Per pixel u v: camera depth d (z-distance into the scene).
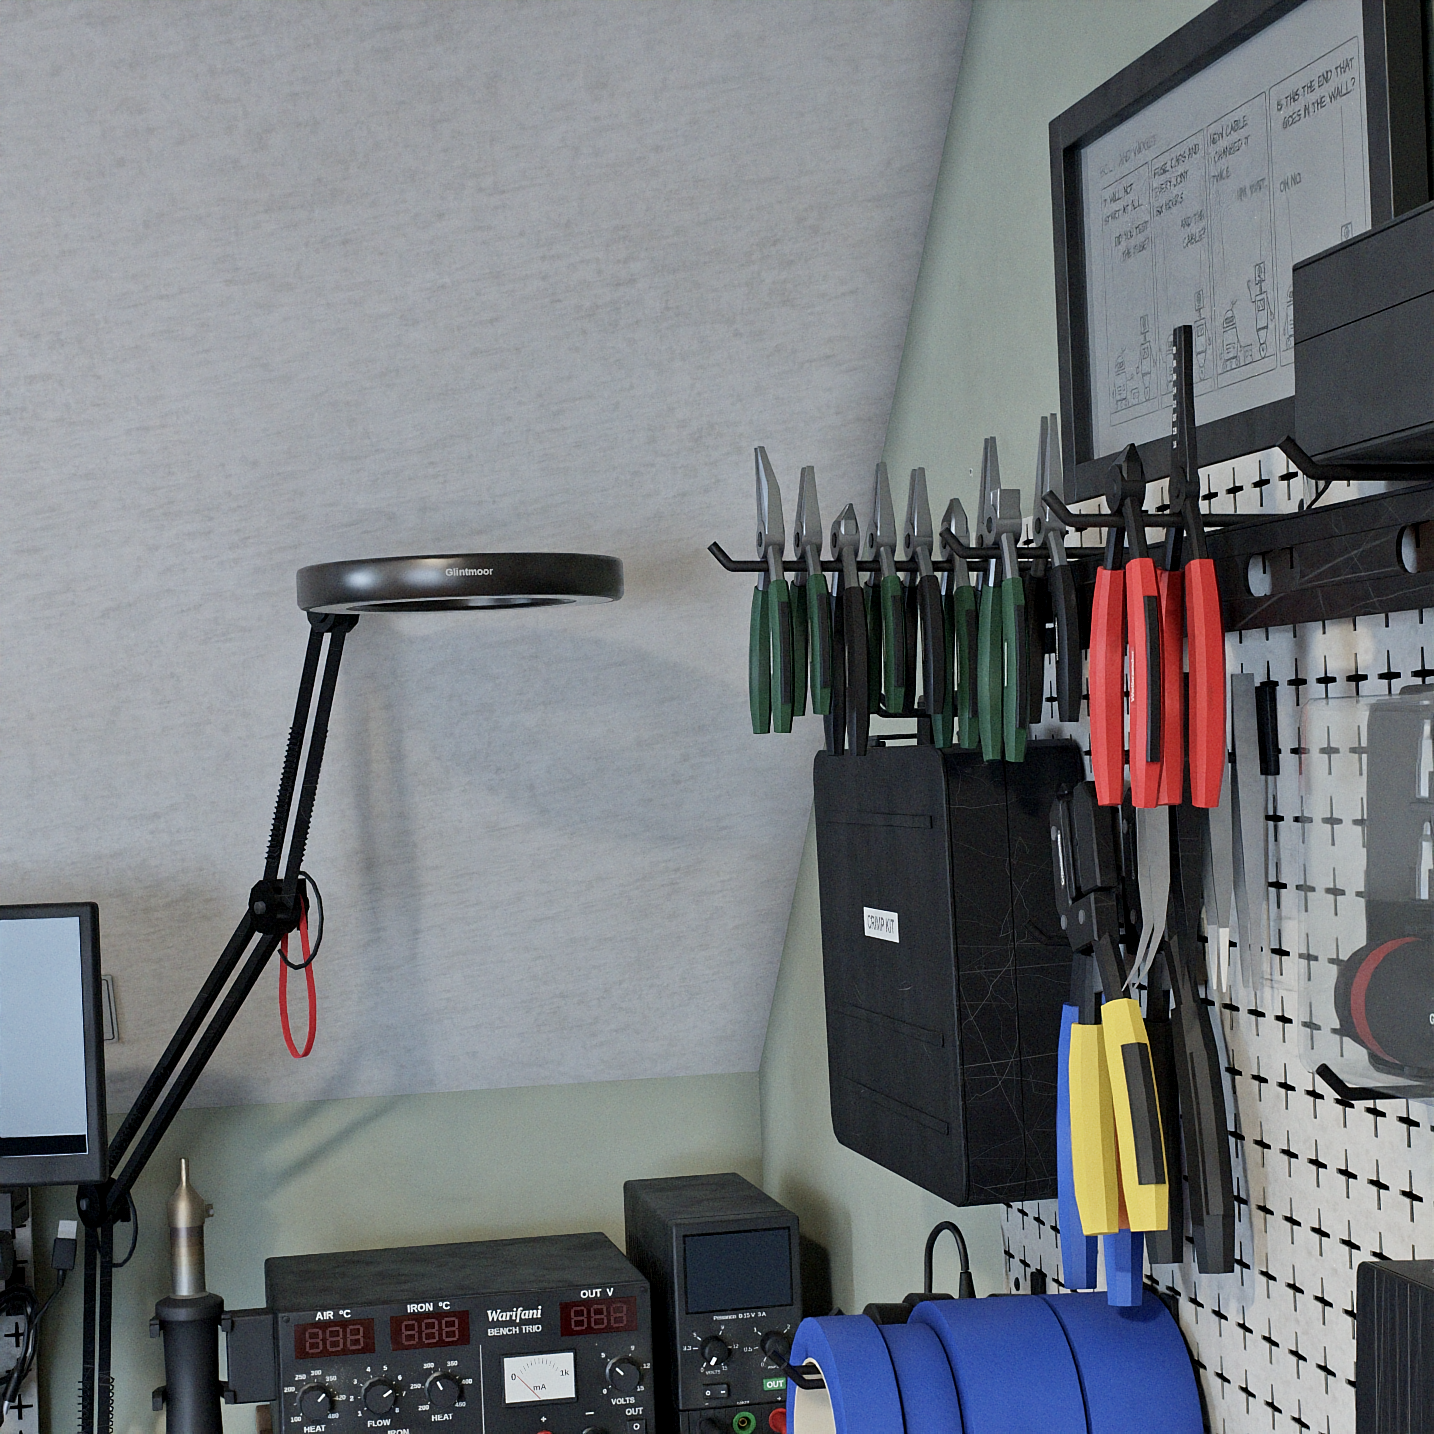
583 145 1.438
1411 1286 0.816
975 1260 1.498
